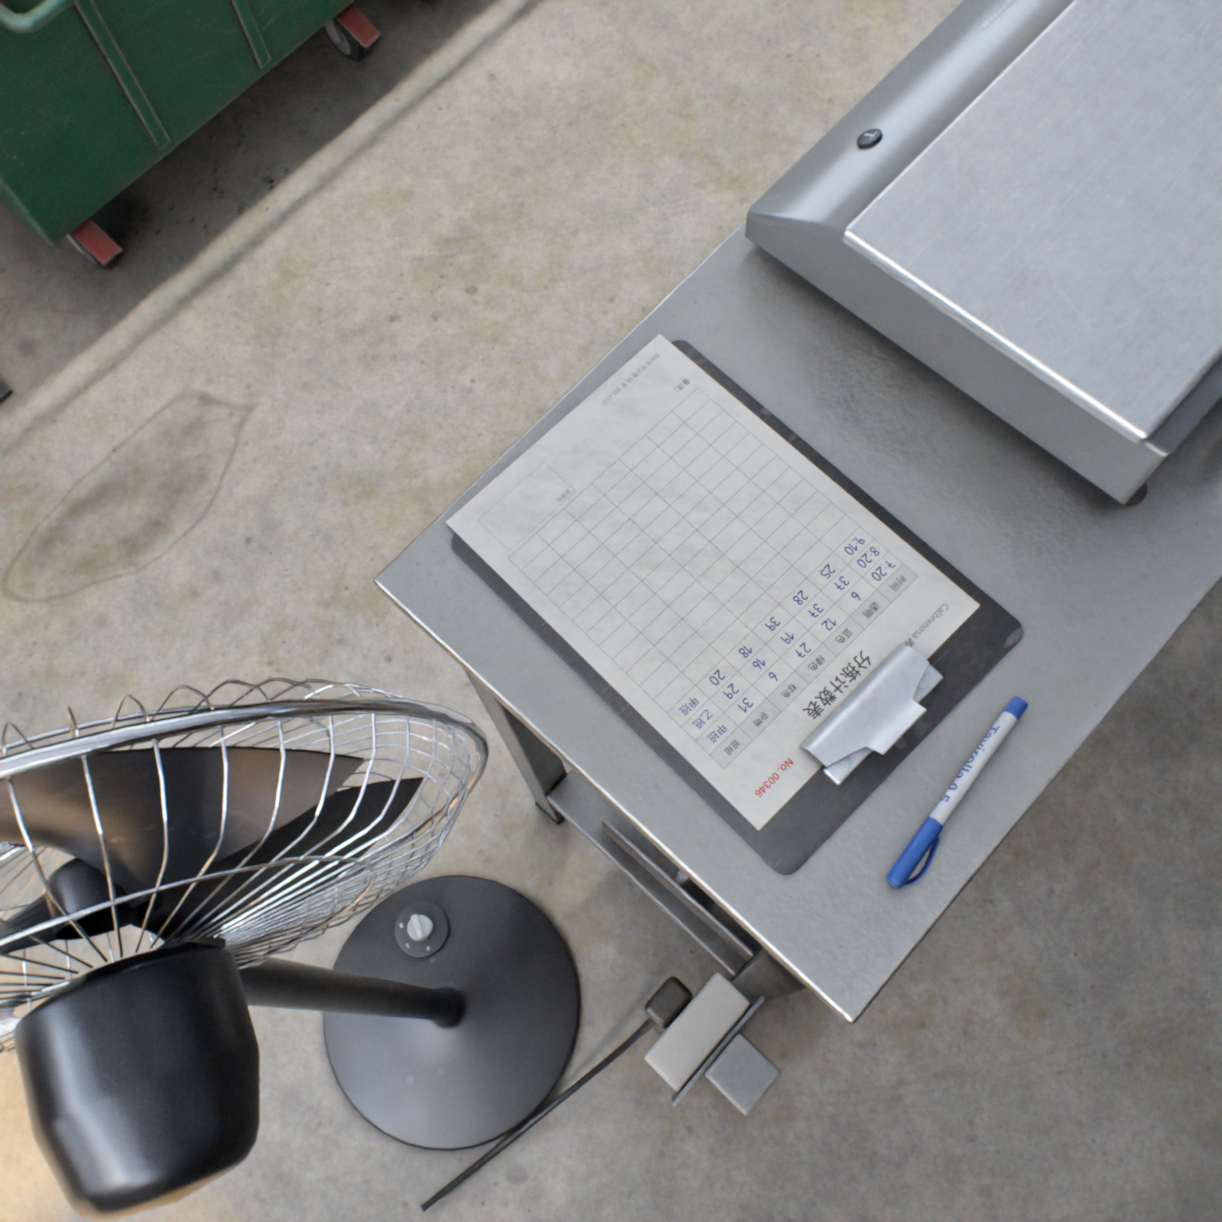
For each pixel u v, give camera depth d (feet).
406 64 6.776
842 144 2.809
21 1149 4.938
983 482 2.682
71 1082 1.762
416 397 6.038
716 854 2.435
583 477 2.728
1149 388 2.357
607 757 2.515
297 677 5.562
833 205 2.664
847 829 2.437
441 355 6.114
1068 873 5.075
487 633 2.625
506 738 3.973
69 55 5.378
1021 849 5.118
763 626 2.582
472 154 6.537
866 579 2.606
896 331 2.713
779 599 2.601
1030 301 2.439
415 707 1.791
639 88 6.627
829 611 2.586
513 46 6.777
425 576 2.679
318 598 5.692
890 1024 4.911
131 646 5.662
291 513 5.854
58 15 4.963
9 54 5.165
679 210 6.336
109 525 5.886
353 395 6.062
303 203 6.487
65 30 5.286
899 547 2.627
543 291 6.211
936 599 2.582
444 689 5.502
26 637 5.707
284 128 6.668
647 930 5.088
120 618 5.714
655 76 6.649
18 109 5.361
